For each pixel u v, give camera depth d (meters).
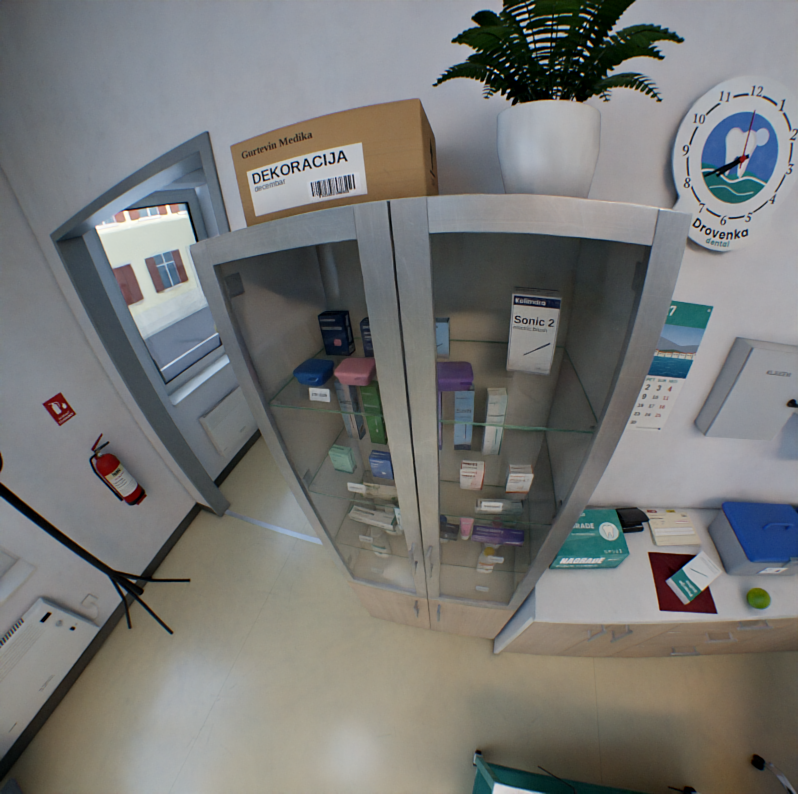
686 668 0.961
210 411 2.222
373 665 1.265
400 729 0.993
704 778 0.596
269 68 0.441
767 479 0.741
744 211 0.374
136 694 1.001
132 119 0.530
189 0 0.346
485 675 1.177
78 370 1.210
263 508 2.200
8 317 0.833
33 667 0.774
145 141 0.570
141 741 0.826
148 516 1.682
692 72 0.290
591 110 0.242
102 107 0.509
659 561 0.783
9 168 0.666
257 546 1.909
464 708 1.054
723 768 0.599
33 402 0.980
